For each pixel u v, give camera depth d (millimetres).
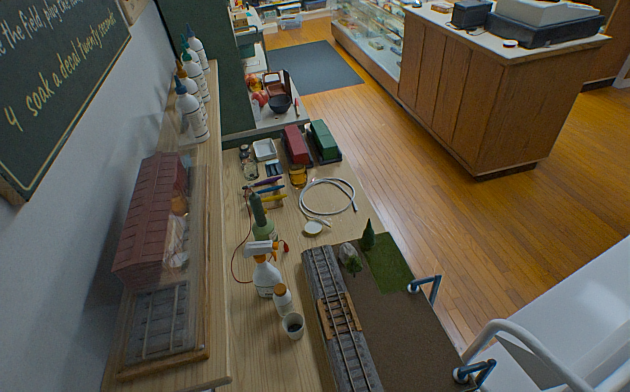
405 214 2238
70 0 531
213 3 1226
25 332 322
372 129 3074
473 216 2159
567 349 739
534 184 2314
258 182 1329
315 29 5597
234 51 1351
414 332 811
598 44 1800
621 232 1943
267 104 1785
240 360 849
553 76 1892
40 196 386
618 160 2399
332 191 1294
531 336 639
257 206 1011
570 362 722
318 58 4565
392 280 923
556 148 2577
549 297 814
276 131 1636
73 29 519
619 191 2179
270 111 1721
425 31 2500
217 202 647
